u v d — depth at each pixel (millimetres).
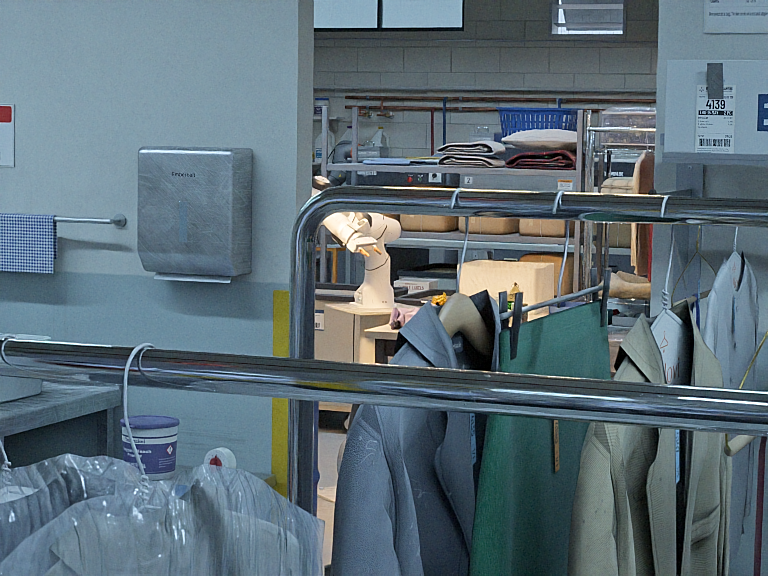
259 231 4989
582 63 14287
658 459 1671
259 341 5016
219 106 5004
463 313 1839
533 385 1130
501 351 1641
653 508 1683
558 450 1790
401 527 1680
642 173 9213
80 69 5158
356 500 1621
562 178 13072
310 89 4989
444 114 14494
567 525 1846
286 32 4911
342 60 15045
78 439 5259
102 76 5133
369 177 13617
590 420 1121
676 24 4011
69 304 5234
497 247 11416
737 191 3990
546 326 1759
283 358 1201
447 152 10101
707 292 3791
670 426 1101
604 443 1558
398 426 1652
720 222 1724
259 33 4941
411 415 1712
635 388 1108
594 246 11278
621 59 14168
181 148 4921
